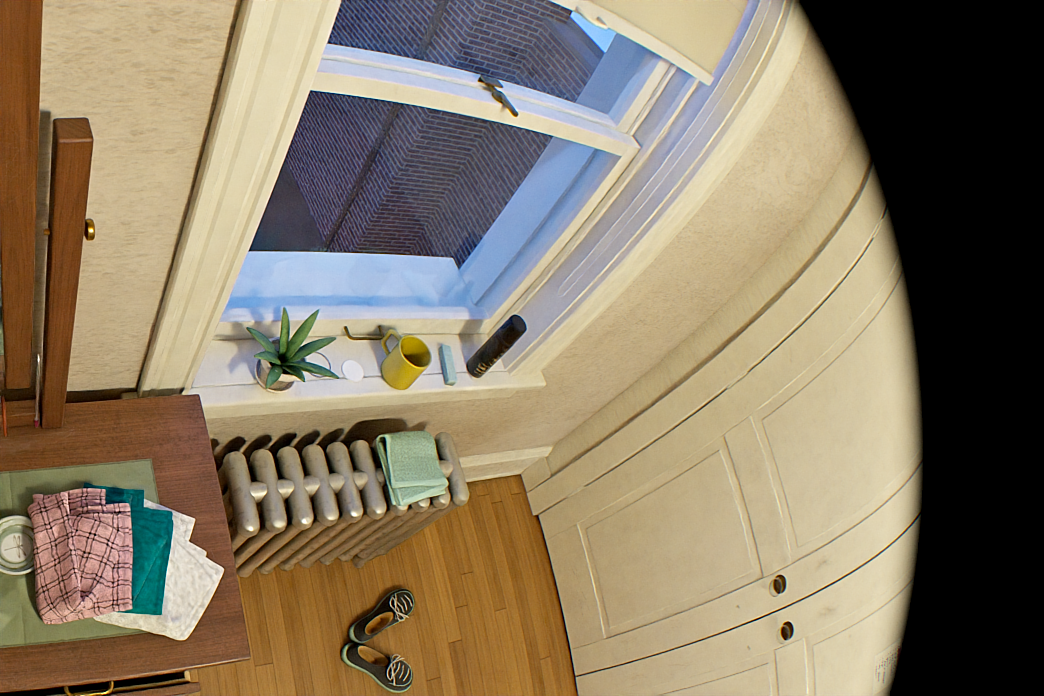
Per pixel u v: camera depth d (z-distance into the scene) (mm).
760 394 931
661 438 1339
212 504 1096
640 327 1137
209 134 693
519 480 2025
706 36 439
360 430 1547
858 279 482
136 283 956
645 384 1388
